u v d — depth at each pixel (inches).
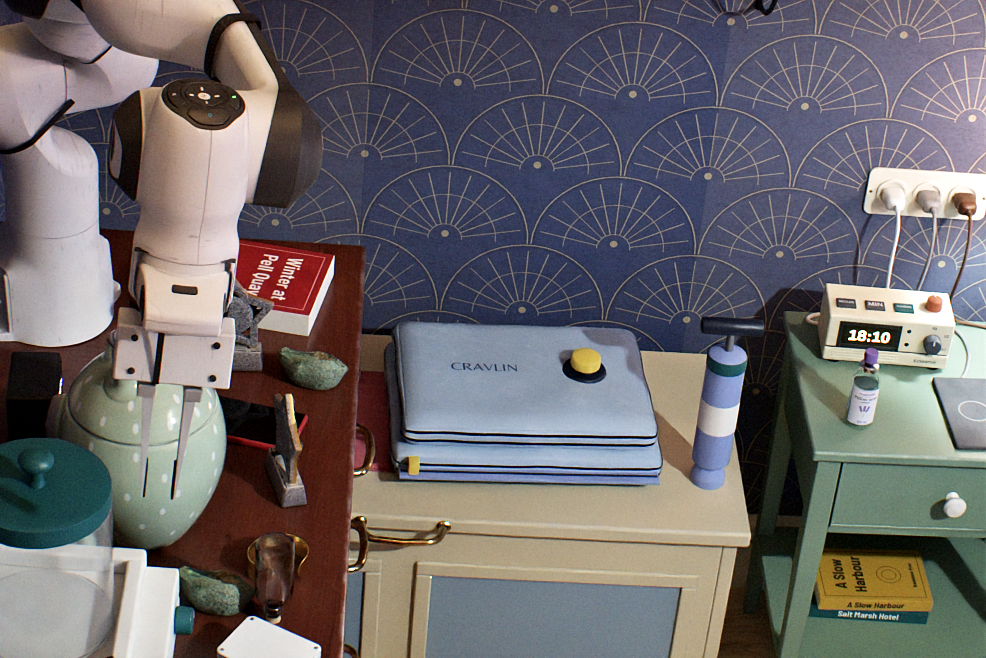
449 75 134.50
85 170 101.51
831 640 140.53
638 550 129.47
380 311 142.52
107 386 88.73
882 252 142.42
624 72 135.05
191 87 72.14
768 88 136.13
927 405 134.52
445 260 140.90
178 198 71.30
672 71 135.20
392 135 136.29
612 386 132.91
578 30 133.50
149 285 71.60
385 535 127.93
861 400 130.49
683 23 133.65
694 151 138.01
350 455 99.98
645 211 139.94
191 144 70.83
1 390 100.93
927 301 136.96
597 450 130.51
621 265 141.80
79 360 103.62
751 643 149.91
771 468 146.08
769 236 141.35
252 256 110.63
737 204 140.06
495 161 137.59
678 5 133.05
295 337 107.22
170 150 70.97
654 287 142.75
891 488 131.80
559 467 129.83
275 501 96.57
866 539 149.64
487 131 136.52
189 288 71.79
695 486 131.90
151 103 73.56
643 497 130.49
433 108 135.54
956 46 135.41
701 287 142.95
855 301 136.81
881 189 139.65
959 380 136.57
